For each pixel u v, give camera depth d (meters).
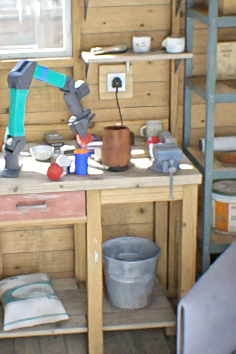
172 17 3.444
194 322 2.329
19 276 3.544
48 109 3.570
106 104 3.583
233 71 3.392
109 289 3.415
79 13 3.407
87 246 3.101
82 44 3.493
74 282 3.663
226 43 3.353
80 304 3.448
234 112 3.641
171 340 3.451
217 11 3.037
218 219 3.438
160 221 3.656
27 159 3.280
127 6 3.458
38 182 2.980
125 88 3.503
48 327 3.260
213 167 3.274
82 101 3.571
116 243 3.530
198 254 3.845
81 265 3.692
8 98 3.540
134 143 3.425
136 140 3.508
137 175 3.021
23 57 3.476
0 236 3.690
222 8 3.122
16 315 3.273
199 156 3.434
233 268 2.561
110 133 3.023
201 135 3.663
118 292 3.369
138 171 3.069
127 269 3.299
